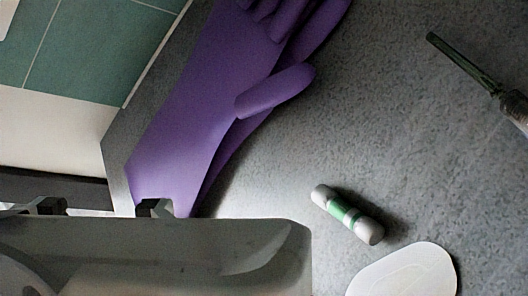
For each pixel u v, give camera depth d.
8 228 0.178
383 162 0.291
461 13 0.264
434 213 0.261
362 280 0.288
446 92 0.266
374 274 0.282
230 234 0.175
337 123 0.322
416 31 0.286
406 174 0.278
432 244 0.258
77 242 0.168
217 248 0.164
